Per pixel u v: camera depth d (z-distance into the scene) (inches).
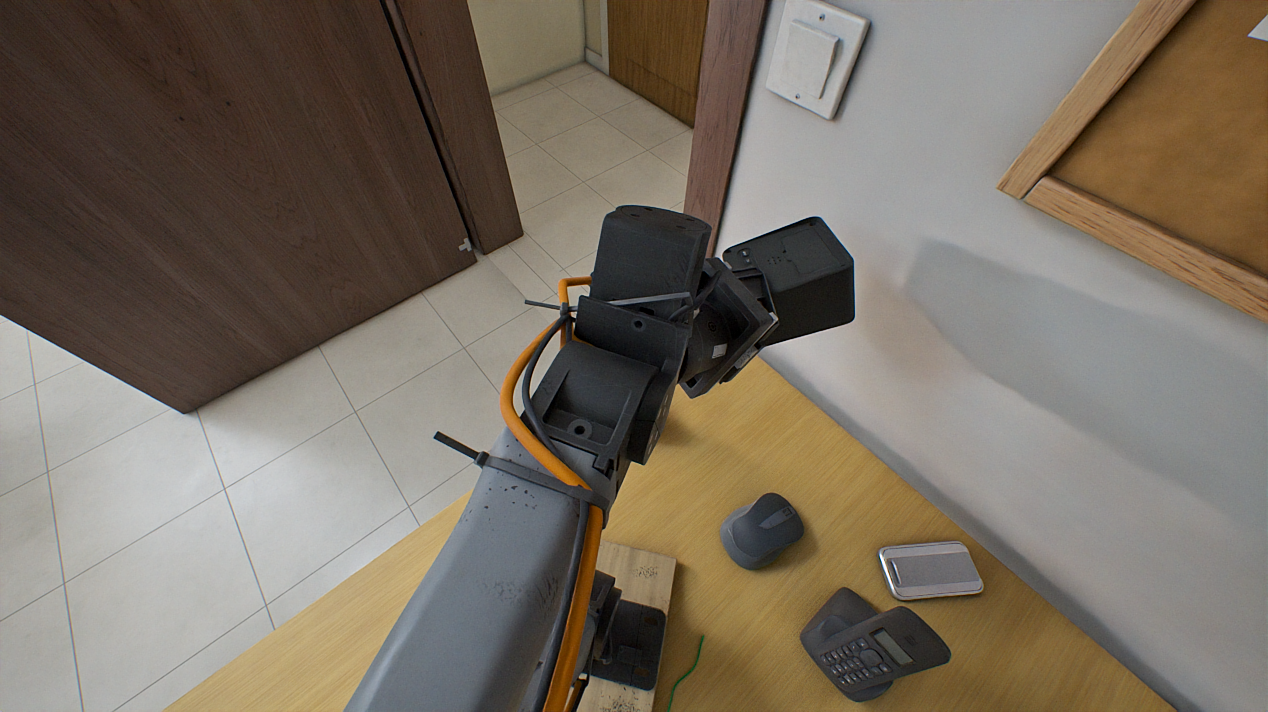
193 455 55.77
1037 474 19.28
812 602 20.95
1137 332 14.07
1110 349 14.85
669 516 23.03
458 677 6.18
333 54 44.43
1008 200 14.81
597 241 76.14
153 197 42.77
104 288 44.83
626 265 10.36
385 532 50.90
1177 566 16.89
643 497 23.55
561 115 96.94
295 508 52.32
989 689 19.19
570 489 7.48
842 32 15.60
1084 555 19.62
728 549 21.75
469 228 72.16
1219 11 9.62
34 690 43.12
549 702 5.70
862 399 24.98
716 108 21.56
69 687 43.25
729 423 25.82
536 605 6.86
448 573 6.97
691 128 94.31
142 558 49.42
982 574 21.59
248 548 49.98
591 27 102.59
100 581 48.19
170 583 48.09
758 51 18.72
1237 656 16.97
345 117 48.51
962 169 15.34
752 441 25.23
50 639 45.35
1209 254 11.47
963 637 20.21
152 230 44.30
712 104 21.62
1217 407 13.56
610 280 10.63
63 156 37.50
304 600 47.23
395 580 21.44
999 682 19.32
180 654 44.68
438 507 52.39
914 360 20.97
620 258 10.34
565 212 80.09
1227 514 14.81
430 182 59.36
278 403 59.65
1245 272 11.15
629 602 20.03
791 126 19.39
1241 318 12.18
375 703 6.00
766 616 20.64
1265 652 16.16
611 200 81.86
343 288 61.21
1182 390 13.98
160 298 48.42
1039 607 20.84
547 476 7.66
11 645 45.08
